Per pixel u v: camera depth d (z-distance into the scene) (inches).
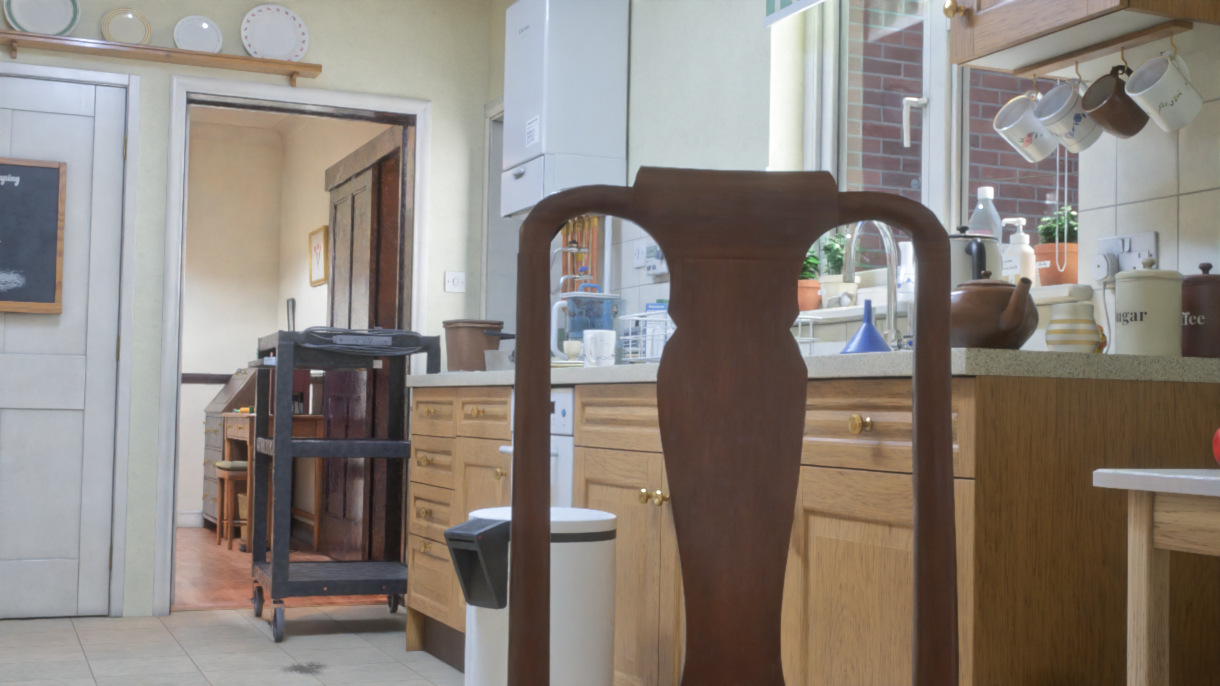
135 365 217.11
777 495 49.67
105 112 216.68
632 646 124.71
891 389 90.39
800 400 50.27
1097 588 85.62
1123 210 104.05
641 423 124.98
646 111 181.51
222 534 342.78
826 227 50.72
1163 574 69.73
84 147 215.68
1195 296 91.48
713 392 50.21
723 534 49.30
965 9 101.65
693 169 50.92
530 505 48.58
